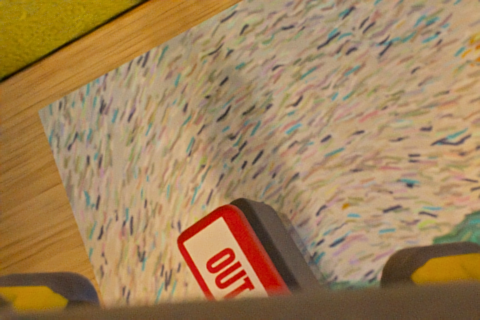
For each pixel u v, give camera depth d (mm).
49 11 456
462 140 413
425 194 416
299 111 440
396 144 423
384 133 425
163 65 467
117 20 481
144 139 466
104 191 469
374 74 430
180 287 449
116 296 460
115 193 467
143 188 462
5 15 444
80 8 465
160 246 455
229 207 369
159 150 462
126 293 458
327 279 426
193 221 451
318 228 430
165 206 457
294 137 440
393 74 427
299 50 444
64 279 119
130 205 464
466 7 420
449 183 413
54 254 475
